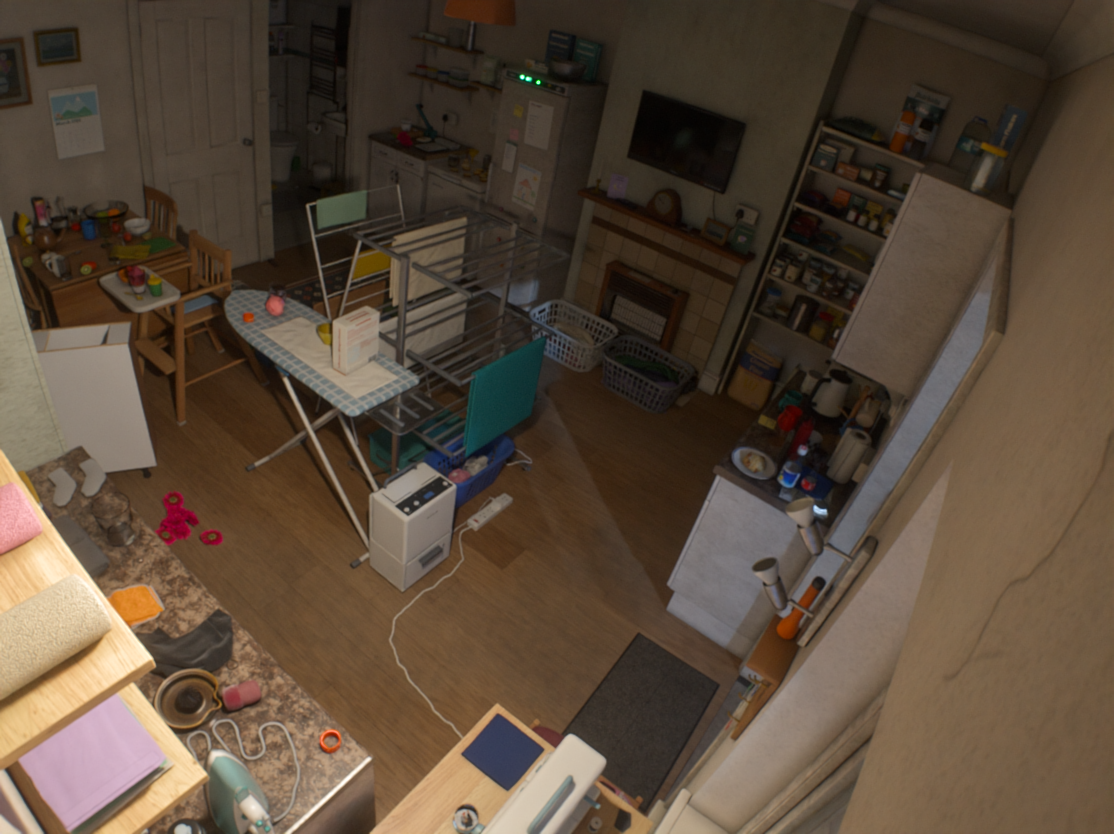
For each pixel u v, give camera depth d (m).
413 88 5.515
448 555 3.099
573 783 1.393
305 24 6.097
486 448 3.650
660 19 3.835
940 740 0.321
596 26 4.441
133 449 2.976
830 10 3.267
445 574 3.051
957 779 0.272
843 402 2.978
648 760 2.482
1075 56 1.687
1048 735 0.218
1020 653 0.288
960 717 0.314
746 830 1.276
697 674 2.845
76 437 2.800
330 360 2.695
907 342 2.156
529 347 3.014
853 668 0.997
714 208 4.171
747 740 1.214
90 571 1.640
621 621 3.020
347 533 3.130
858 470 2.412
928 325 2.091
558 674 2.738
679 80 3.940
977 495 0.554
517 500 3.534
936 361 1.870
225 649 1.570
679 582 2.989
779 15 3.433
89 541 1.702
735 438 4.376
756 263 4.159
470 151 5.333
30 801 0.842
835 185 3.978
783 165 3.796
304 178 6.786
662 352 4.577
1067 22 1.432
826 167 3.732
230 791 1.142
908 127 3.373
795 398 3.014
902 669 0.477
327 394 2.520
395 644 2.705
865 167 3.824
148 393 3.637
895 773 0.355
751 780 1.257
